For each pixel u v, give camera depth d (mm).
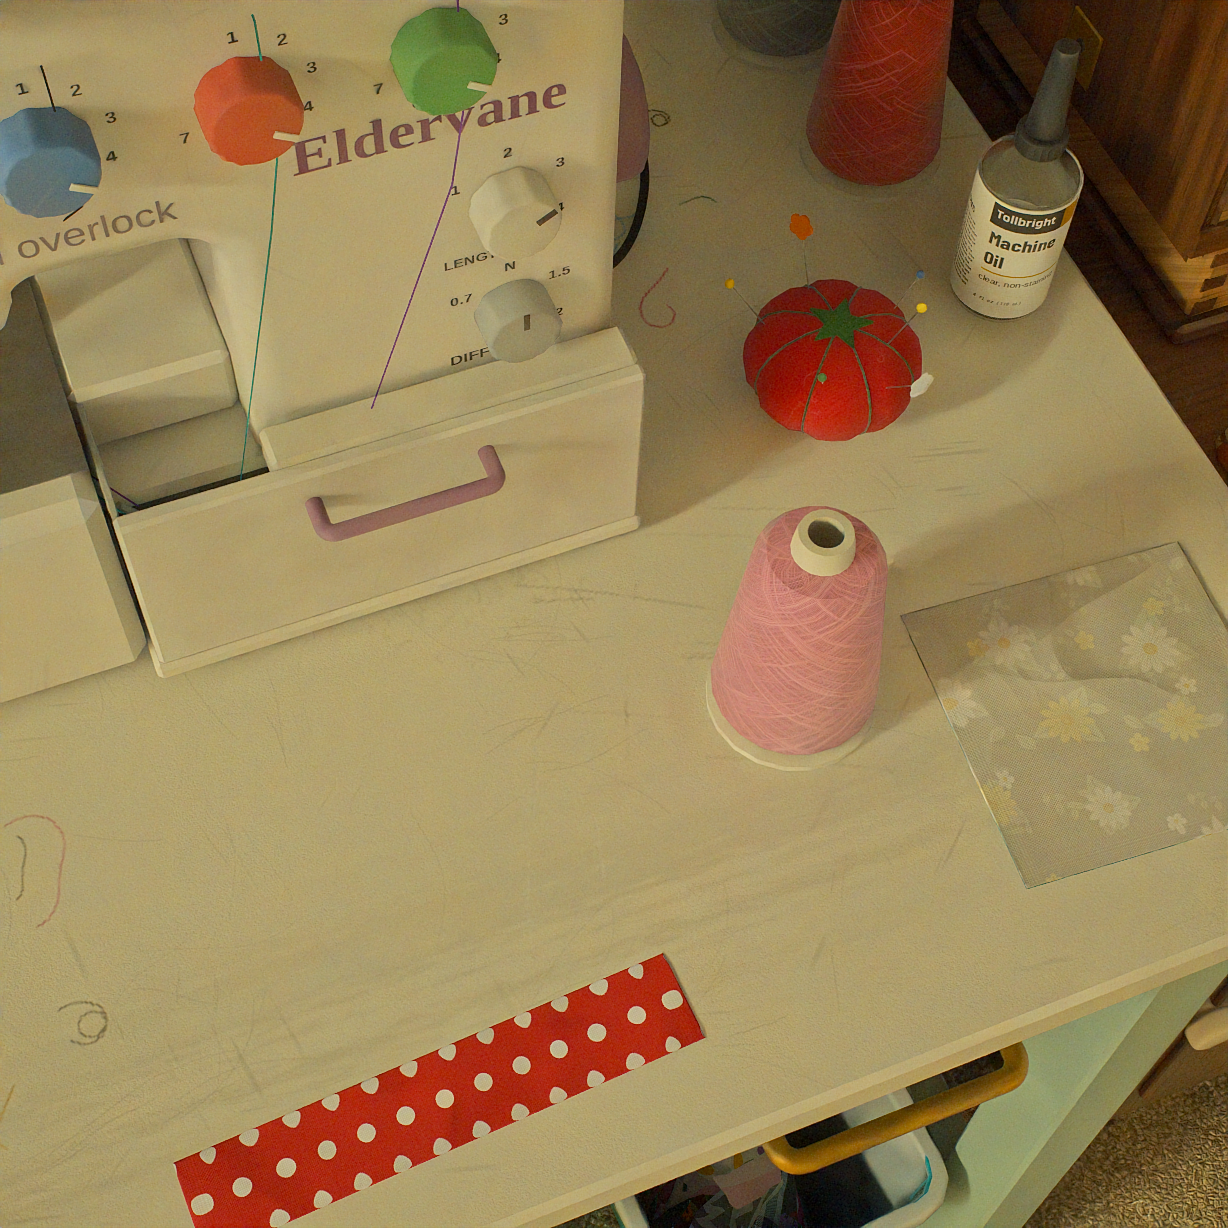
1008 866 671
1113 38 798
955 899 664
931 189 837
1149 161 801
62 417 629
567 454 673
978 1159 1104
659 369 781
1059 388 782
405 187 577
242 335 609
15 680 672
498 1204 605
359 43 525
